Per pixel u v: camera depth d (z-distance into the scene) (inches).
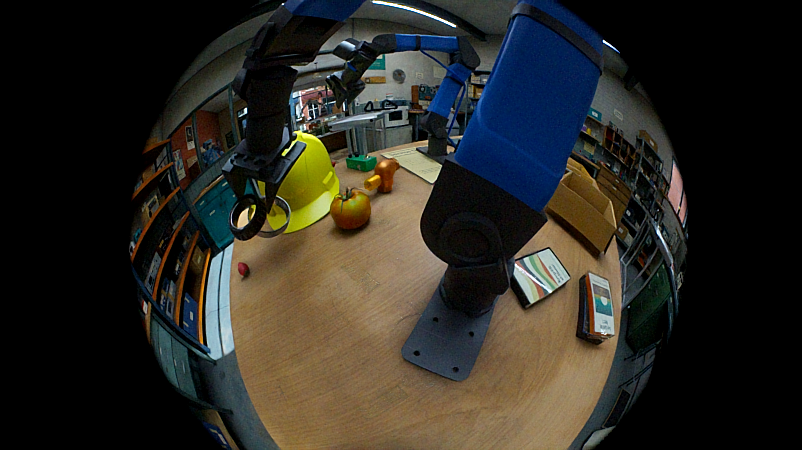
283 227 8.99
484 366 5.29
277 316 6.73
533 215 2.89
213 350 18.57
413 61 78.79
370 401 4.42
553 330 5.70
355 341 6.34
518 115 2.02
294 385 4.33
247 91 2.63
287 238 11.04
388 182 14.15
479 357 5.62
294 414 3.16
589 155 55.17
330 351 5.89
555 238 10.34
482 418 3.51
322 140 128.43
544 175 2.35
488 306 6.34
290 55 2.72
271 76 2.66
